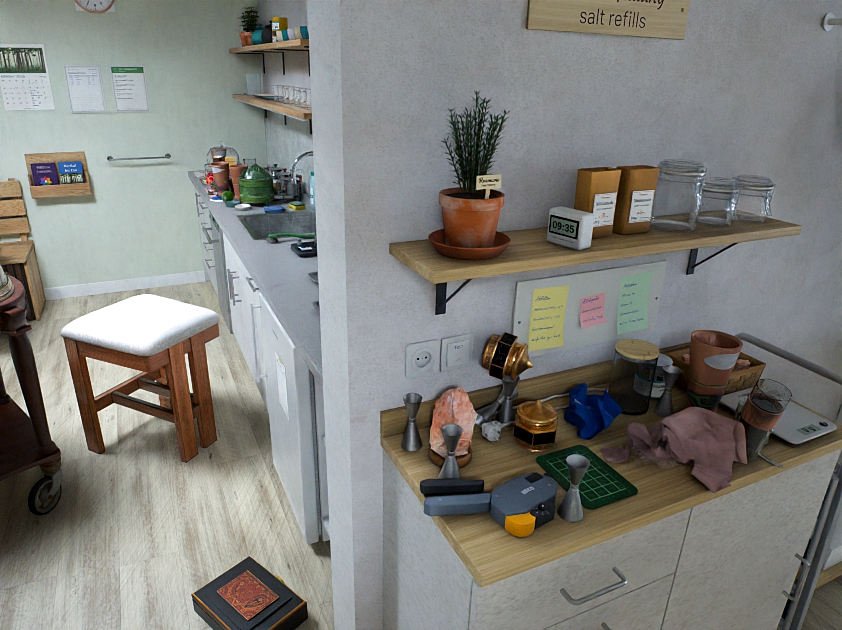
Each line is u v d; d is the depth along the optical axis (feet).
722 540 4.343
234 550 7.253
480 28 3.669
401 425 4.422
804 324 6.346
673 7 4.184
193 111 14.660
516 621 3.602
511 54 3.817
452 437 3.755
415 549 4.150
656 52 4.287
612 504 3.753
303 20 11.196
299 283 7.445
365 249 3.867
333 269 4.111
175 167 14.935
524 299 4.532
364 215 3.781
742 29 4.553
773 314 6.034
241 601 6.191
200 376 8.786
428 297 4.199
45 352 12.061
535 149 4.143
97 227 14.656
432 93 3.687
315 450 6.787
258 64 14.907
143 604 6.471
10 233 13.769
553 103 4.075
